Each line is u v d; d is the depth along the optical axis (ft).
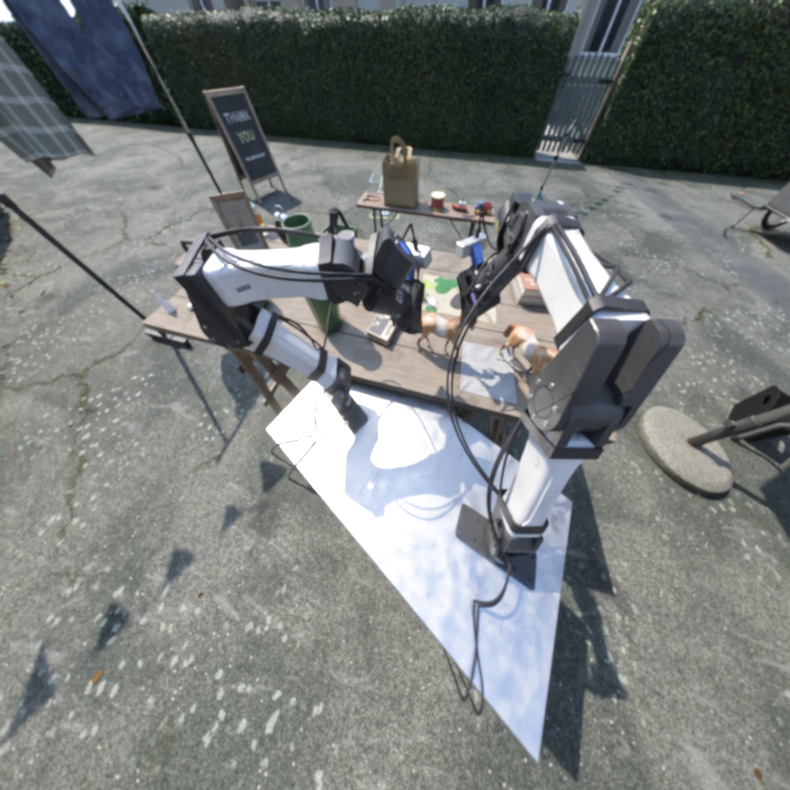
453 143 14.915
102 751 2.401
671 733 2.494
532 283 2.509
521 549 1.184
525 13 10.838
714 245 8.494
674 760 2.400
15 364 5.181
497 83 12.554
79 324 5.909
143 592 3.084
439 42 12.035
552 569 1.478
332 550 3.356
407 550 1.526
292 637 2.868
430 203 6.509
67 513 3.587
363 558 3.307
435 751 2.417
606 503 3.727
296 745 2.430
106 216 9.400
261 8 12.924
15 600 3.030
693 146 12.394
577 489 3.840
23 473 3.905
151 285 6.850
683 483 3.822
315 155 14.463
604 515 3.633
